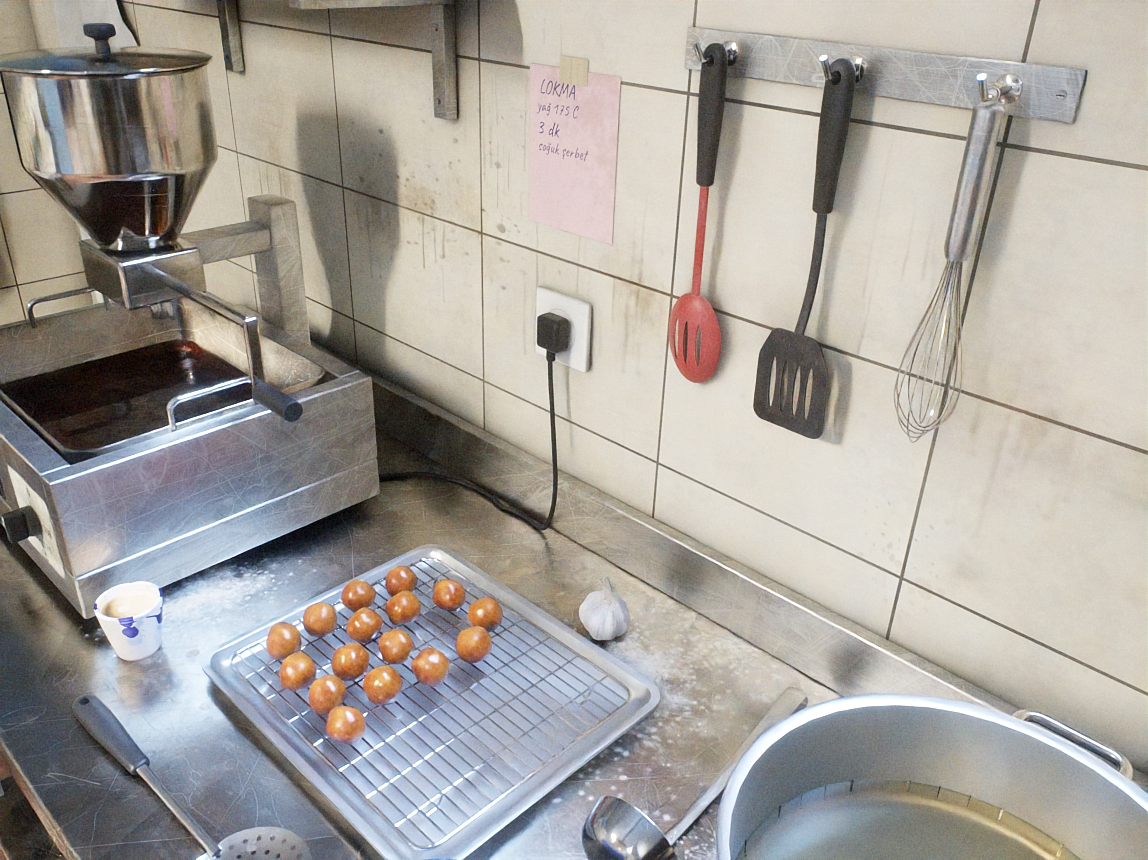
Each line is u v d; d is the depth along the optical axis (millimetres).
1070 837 641
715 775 881
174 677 974
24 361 1298
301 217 1467
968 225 719
